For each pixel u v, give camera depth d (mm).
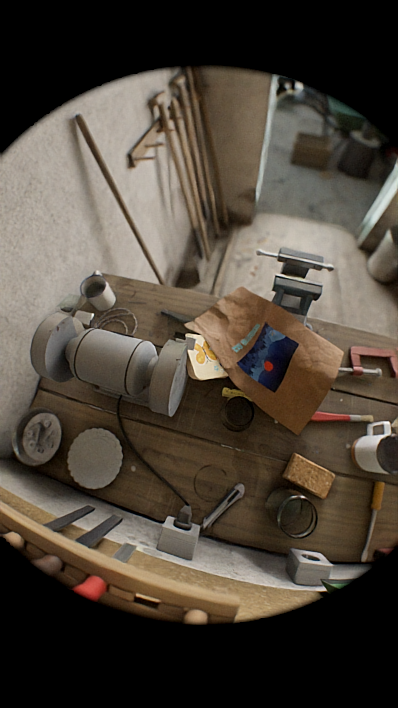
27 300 590
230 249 1920
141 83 732
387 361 677
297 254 647
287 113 2937
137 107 781
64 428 633
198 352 616
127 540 416
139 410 648
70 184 620
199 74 1108
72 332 561
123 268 1039
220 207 1986
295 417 599
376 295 1774
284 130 2720
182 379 546
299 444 604
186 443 614
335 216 2101
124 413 645
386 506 534
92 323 621
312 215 2106
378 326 1676
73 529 346
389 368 668
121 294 787
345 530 521
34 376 673
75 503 507
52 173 548
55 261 653
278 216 2103
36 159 485
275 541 522
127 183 890
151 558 337
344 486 561
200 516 549
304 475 551
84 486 559
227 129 1402
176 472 589
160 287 793
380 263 1699
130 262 1086
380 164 2471
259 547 519
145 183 1024
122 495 570
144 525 512
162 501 564
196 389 665
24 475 549
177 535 420
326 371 552
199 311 755
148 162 994
